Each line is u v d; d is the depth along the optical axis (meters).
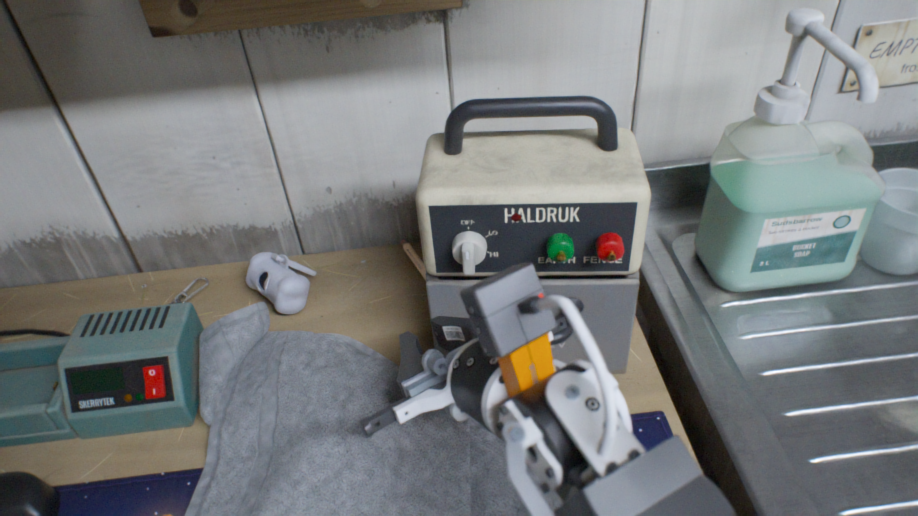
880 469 0.512
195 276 0.774
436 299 0.566
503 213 0.502
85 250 0.764
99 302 0.749
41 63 0.623
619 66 0.682
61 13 0.597
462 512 0.494
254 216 0.757
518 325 0.369
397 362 0.649
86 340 0.596
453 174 0.515
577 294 0.552
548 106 0.505
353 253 0.788
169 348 0.582
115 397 0.582
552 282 0.547
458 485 0.513
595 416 0.343
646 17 0.654
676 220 0.765
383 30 0.634
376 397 0.561
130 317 0.616
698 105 0.721
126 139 0.681
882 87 0.728
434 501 0.499
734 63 0.693
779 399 0.569
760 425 0.543
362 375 0.573
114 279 0.780
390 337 0.676
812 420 0.551
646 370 0.620
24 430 0.586
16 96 0.642
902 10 0.673
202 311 0.726
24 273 0.776
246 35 0.625
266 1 0.586
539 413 0.352
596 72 0.684
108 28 0.609
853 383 0.577
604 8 0.642
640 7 0.645
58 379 0.640
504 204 0.497
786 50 0.689
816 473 0.513
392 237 0.795
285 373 0.592
